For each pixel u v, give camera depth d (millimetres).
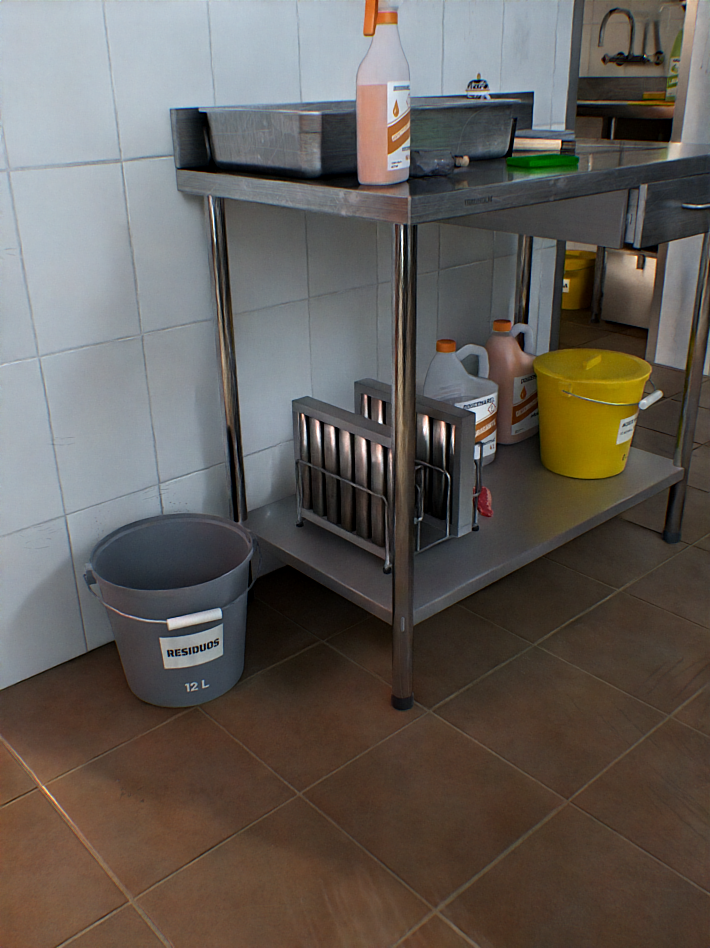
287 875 1305
